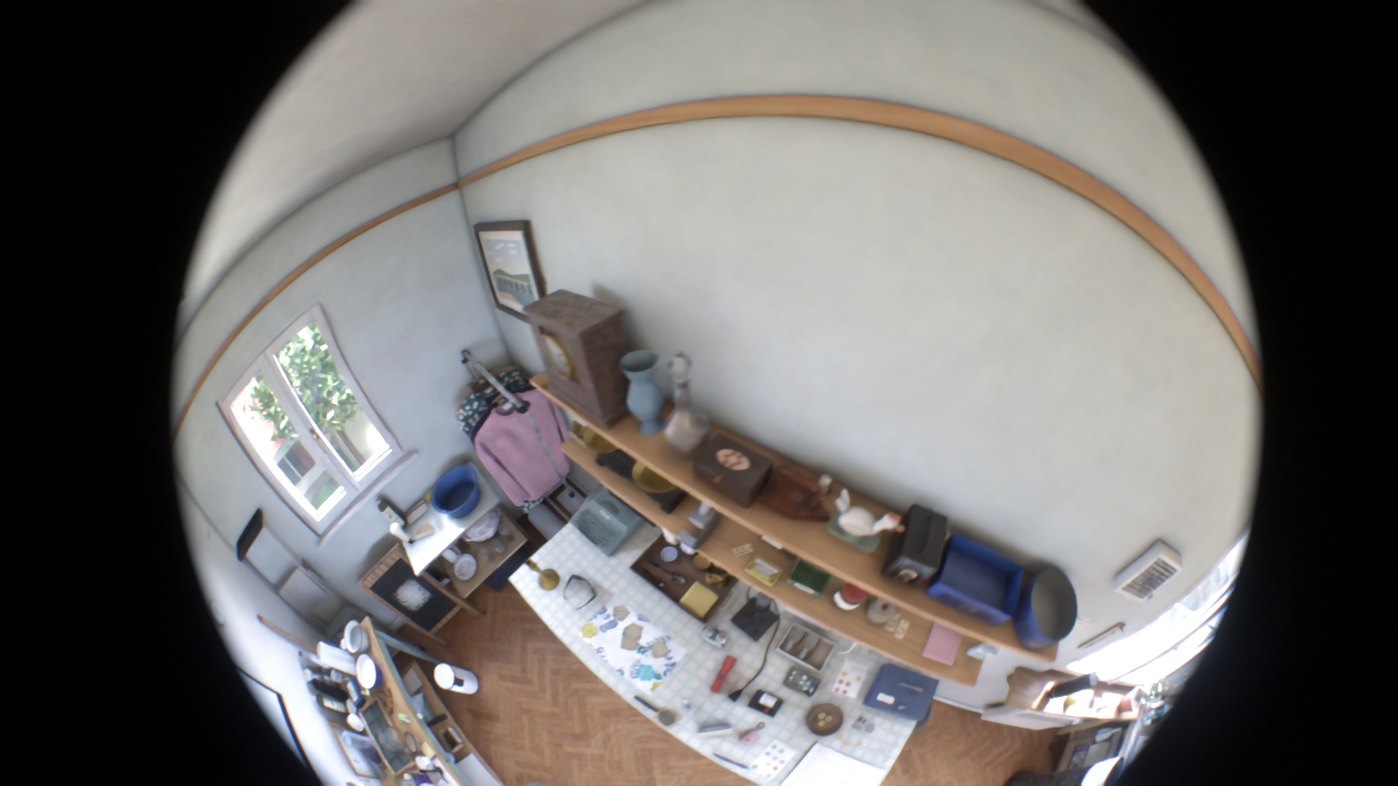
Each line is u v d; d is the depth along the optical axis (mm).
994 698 885
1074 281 257
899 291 452
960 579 545
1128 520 285
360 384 1055
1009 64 138
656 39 363
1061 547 432
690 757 1143
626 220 690
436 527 1401
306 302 638
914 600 533
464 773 640
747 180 486
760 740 802
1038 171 210
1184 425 148
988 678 827
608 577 1312
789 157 423
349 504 1079
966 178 293
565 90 527
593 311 766
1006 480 479
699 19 307
